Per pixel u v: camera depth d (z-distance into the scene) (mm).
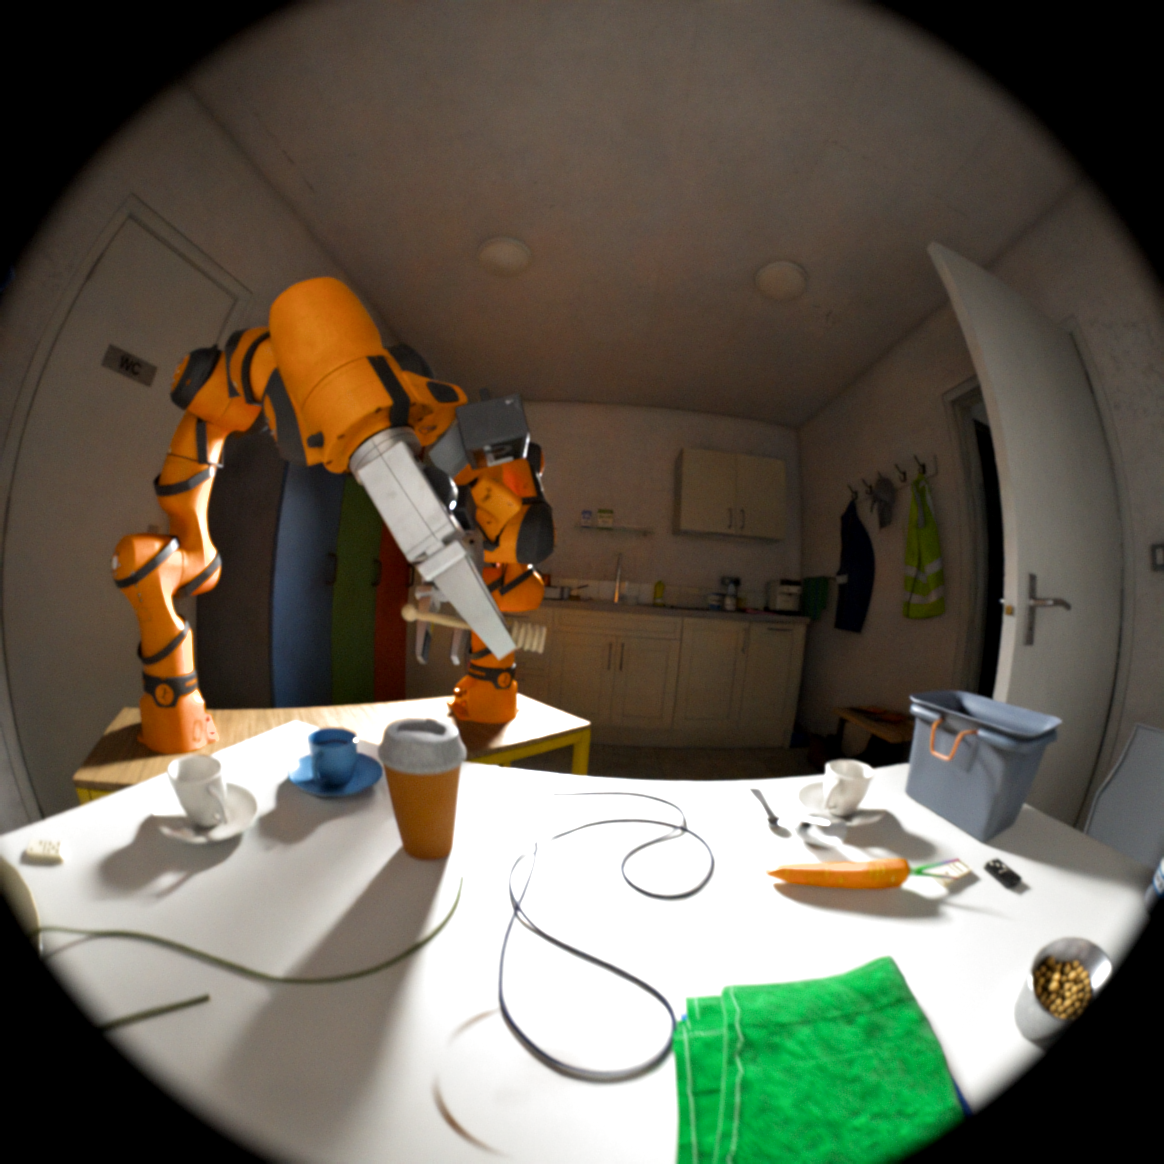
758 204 919
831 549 2393
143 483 655
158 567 387
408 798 266
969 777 263
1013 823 206
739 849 318
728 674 2308
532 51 353
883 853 262
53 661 333
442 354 2244
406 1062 81
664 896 254
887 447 1723
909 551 1437
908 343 1369
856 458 2054
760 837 335
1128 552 333
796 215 914
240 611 909
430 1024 113
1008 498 476
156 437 669
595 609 2305
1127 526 330
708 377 2358
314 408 214
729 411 2810
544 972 171
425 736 295
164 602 404
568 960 184
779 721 2277
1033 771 201
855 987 108
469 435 241
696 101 518
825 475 2466
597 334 2017
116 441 514
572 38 306
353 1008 107
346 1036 84
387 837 295
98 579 517
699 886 264
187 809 187
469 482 462
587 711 2345
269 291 930
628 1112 64
